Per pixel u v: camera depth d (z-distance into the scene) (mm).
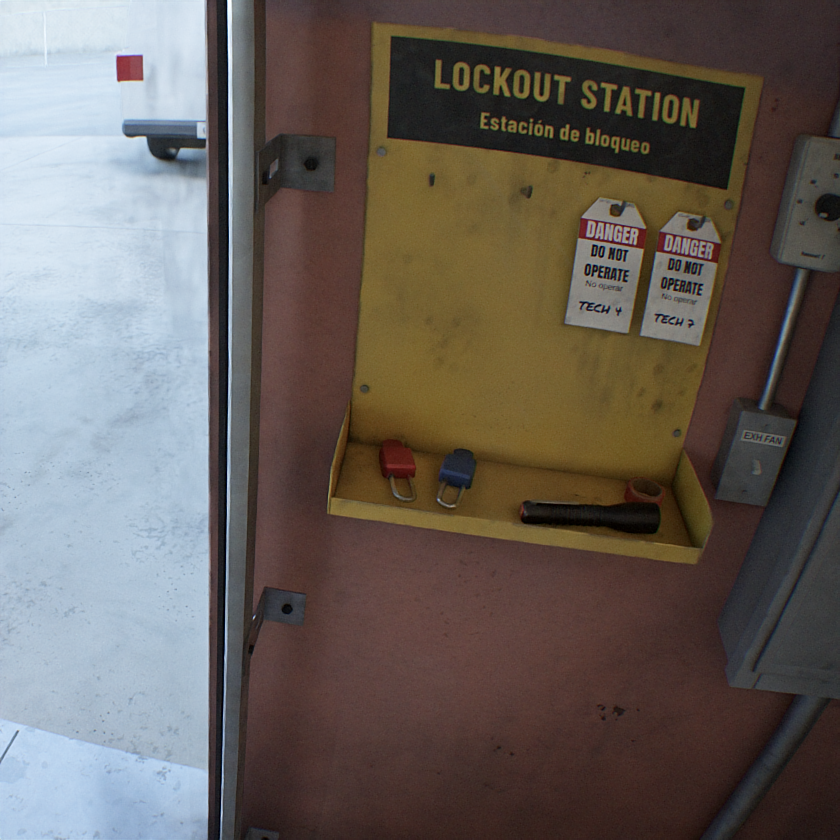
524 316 837
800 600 751
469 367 887
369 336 906
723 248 721
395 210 825
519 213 784
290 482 1042
